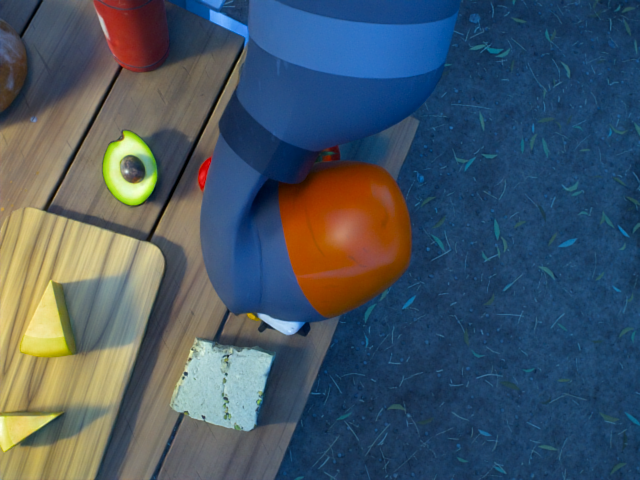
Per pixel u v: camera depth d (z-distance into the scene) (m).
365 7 0.348
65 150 0.818
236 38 0.880
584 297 1.738
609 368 1.720
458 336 1.660
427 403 1.620
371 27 0.355
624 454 1.689
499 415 1.648
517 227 1.735
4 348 0.754
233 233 0.452
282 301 0.486
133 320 0.783
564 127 1.807
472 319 1.674
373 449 1.579
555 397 1.681
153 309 0.807
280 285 0.476
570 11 1.868
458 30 1.796
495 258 1.710
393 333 1.631
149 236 0.827
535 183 1.765
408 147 0.899
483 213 1.724
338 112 0.388
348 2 0.347
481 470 1.617
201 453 0.791
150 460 0.779
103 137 0.829
